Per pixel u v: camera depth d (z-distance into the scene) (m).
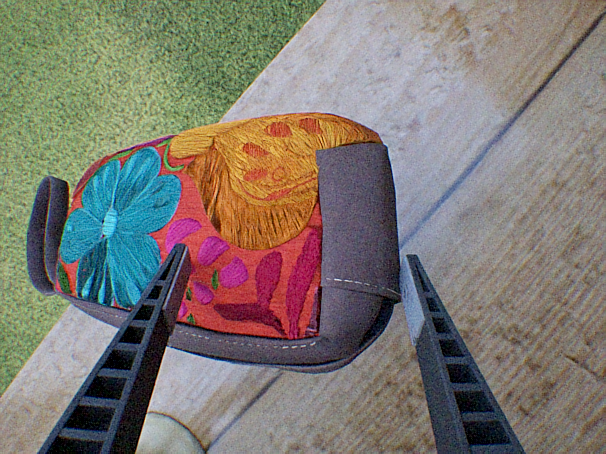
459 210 0.248
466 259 0.247
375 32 0.257
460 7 0.249
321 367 0.160
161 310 0.122
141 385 0.106
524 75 0.243
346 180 0.148
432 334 0.120
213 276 0.154
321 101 0.262
